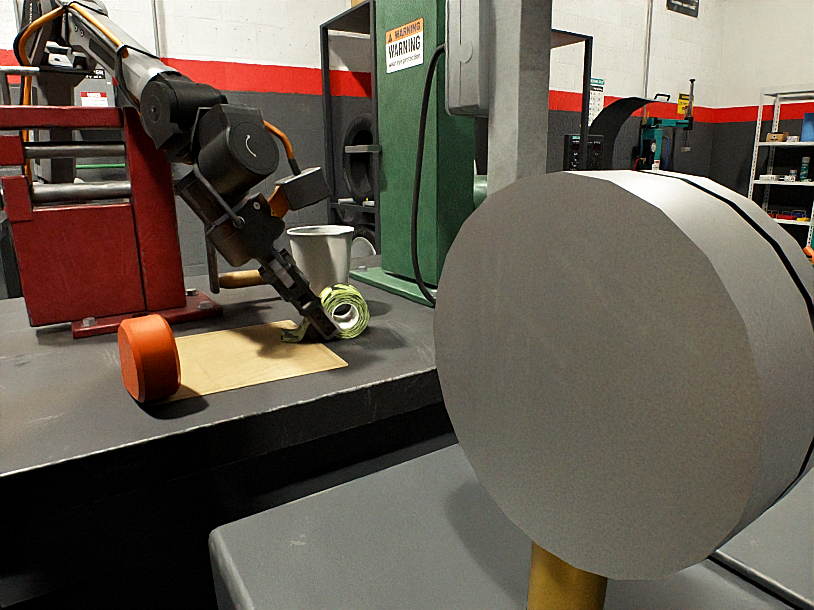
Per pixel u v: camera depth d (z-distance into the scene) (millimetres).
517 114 480
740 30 5571
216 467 422
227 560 213
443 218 760
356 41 3503
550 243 131
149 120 527
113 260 658
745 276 101
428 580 201
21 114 575
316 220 3619
